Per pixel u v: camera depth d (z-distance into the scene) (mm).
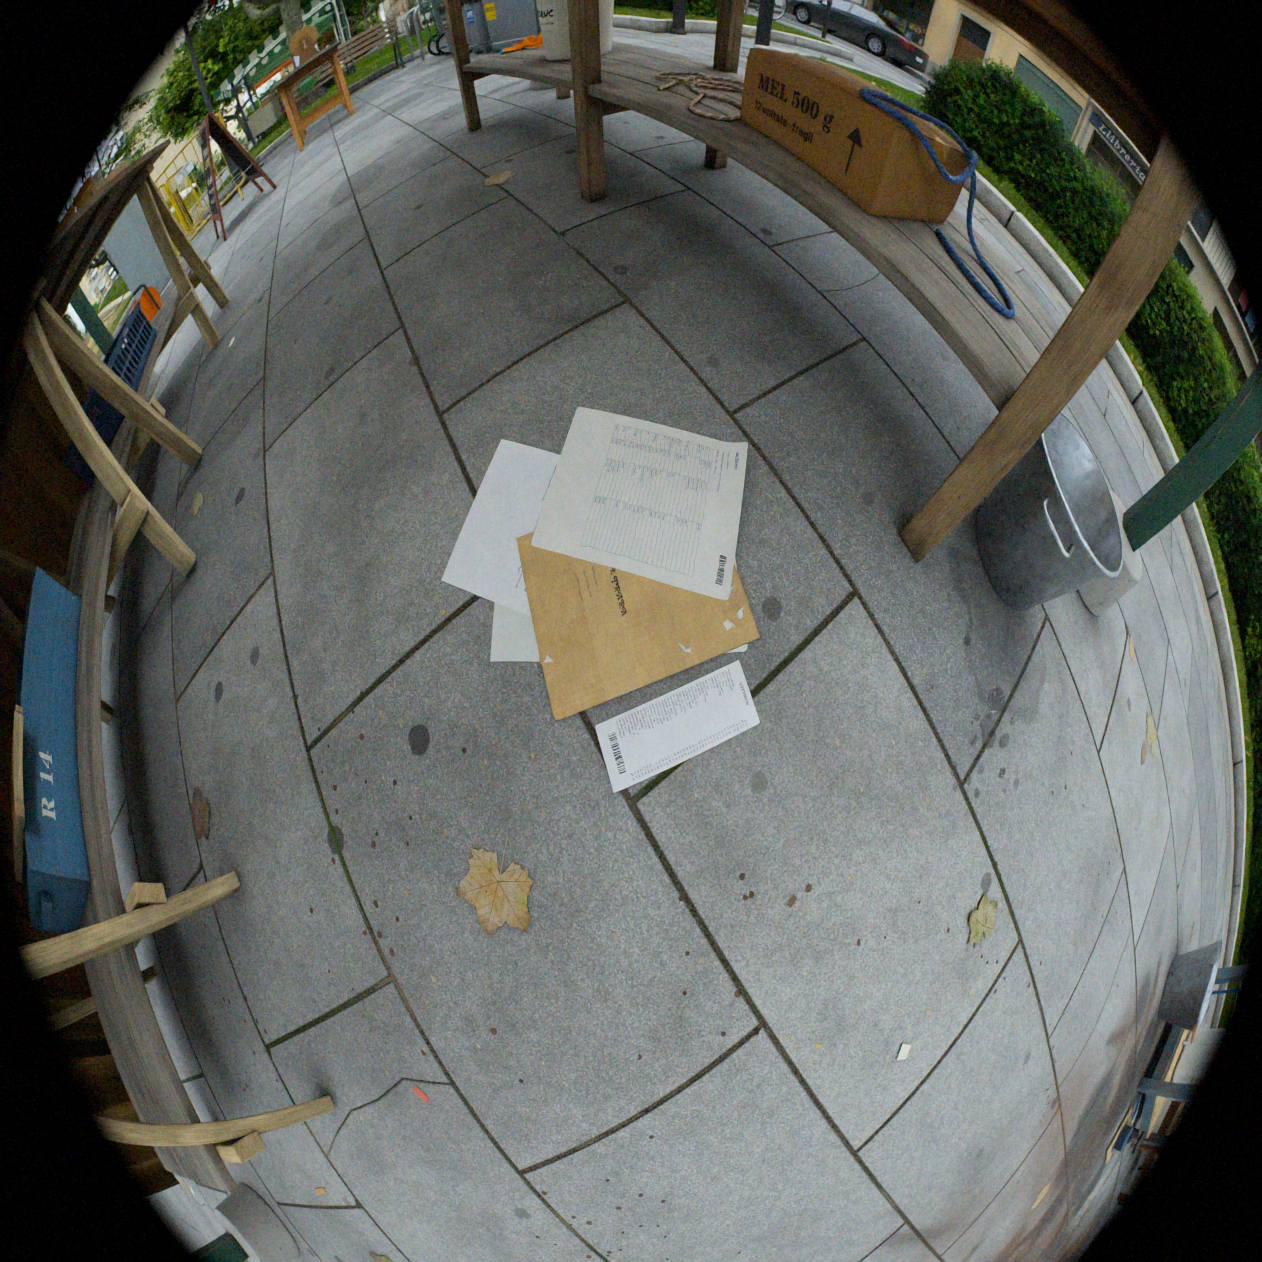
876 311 728
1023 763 487
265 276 891
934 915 440
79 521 334
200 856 432
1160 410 720
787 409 636
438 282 742
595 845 477
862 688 523
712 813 486
